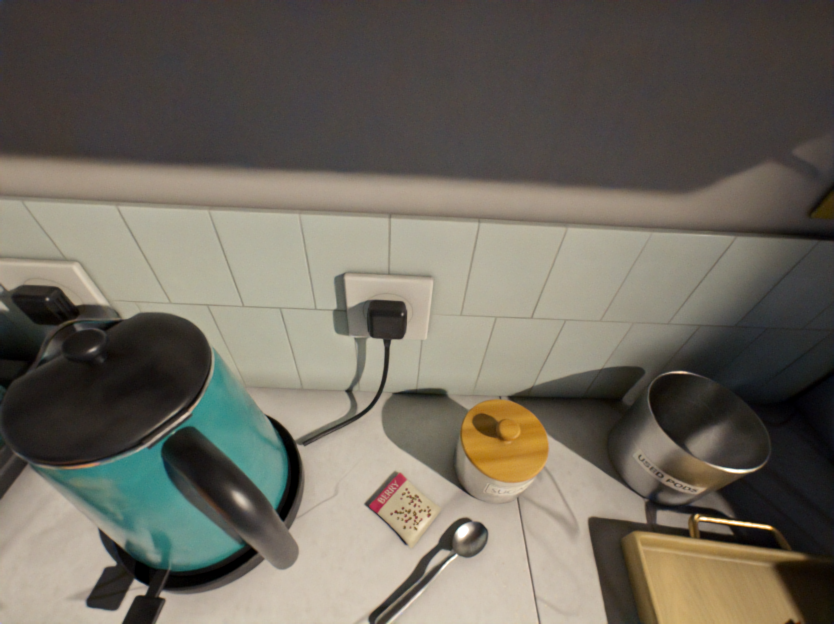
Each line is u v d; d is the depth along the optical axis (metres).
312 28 0.229
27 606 0.326
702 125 0.267
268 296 0.376
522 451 0.375
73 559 0.353
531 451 0.376
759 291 0.367
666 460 0.369
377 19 0.225
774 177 0.294
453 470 0.431
